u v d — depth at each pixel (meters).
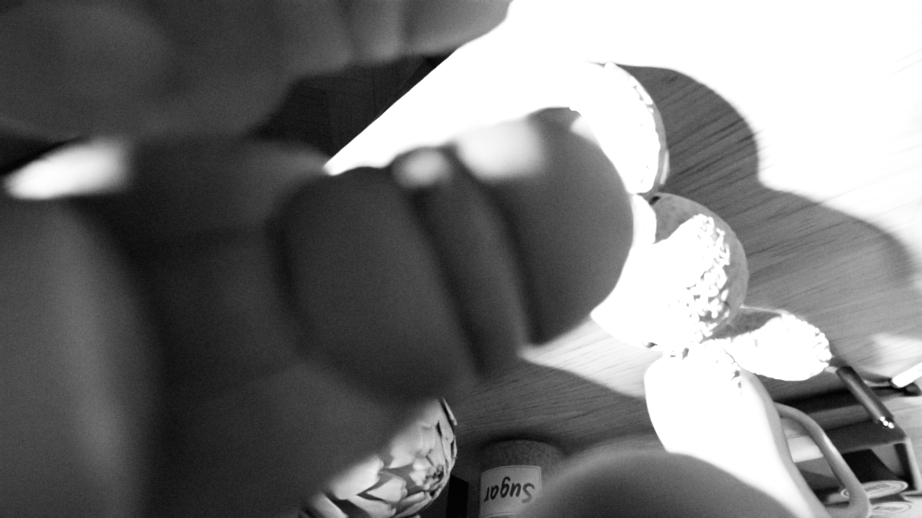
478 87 0.131
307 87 0.998
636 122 0.114
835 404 0.251
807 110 0.132
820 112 0.132
